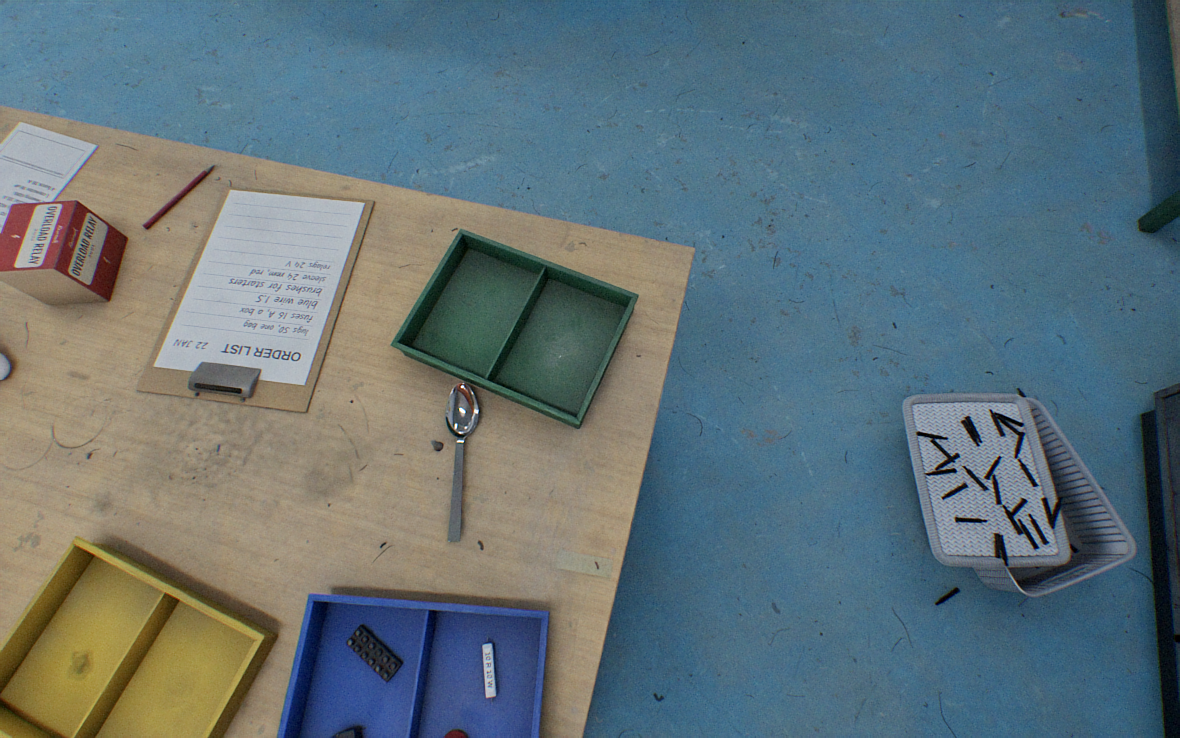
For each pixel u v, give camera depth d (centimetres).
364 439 73.5
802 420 157.6
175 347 78.6
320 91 207.1
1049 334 164.0
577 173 190.0
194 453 73.7
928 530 132.1
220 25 221.2
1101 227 175.8
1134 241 173.7
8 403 77.1
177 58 215.7
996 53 202.2
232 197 87.4
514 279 80.7
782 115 195.7
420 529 69.3
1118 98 193.2
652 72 204.7
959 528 132.3
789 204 182.7
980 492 135.0
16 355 79.6
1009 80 197.6
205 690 63.5
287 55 214.2
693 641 139.1
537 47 211.1
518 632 64.5
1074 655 135.2
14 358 79.5
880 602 140.7
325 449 73.2
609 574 66.6
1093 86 195.4
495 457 72.1
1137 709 130.9
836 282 172.3
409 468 72.0
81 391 77.3
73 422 75.8
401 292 81.0
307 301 80.4
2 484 73.1
